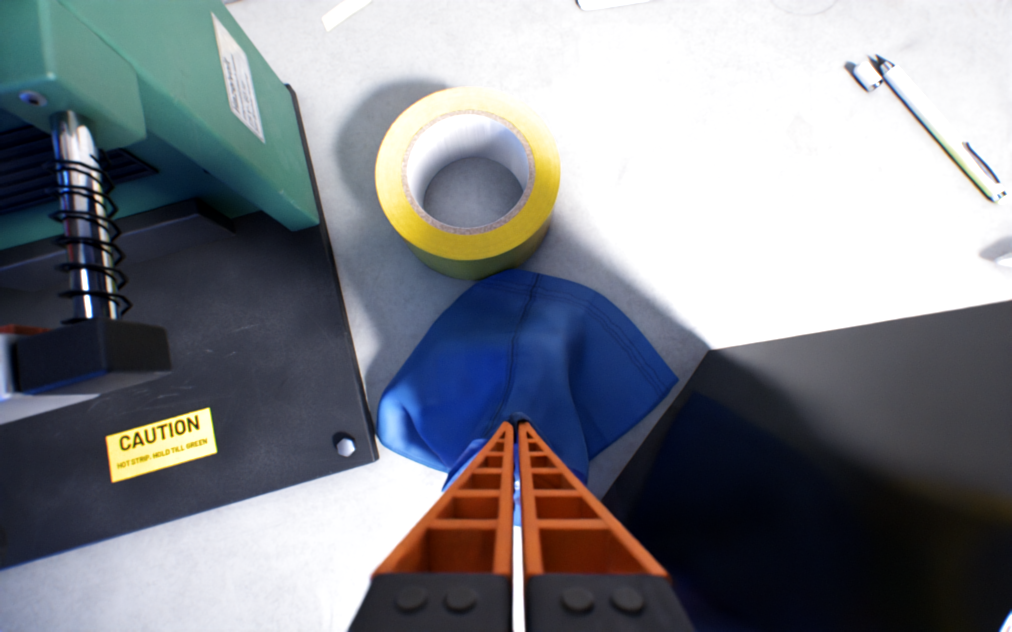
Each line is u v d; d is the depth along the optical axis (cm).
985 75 32.0
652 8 33.5
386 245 30.8
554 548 7.9
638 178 31.2
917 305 29.4
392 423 27.8
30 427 28.0
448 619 5.5
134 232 26.0
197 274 29.4
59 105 12.3
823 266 30.0
